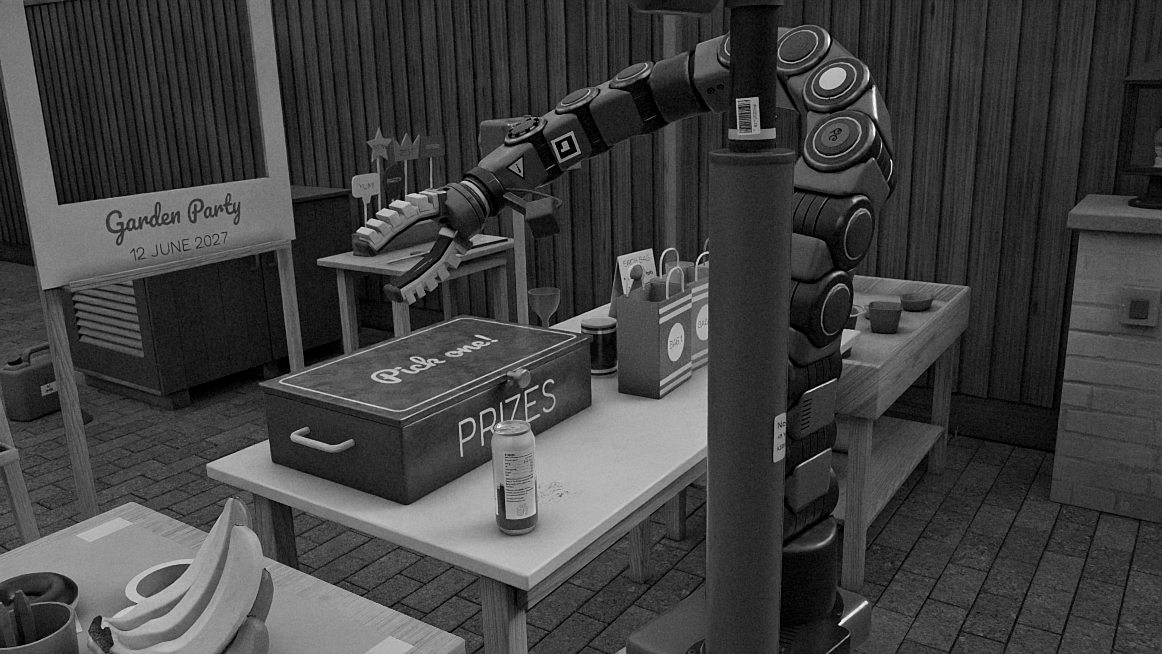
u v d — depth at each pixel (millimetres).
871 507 2382
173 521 1242
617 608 2268
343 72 4521
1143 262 2462
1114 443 2605
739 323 580
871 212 673
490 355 1442
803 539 717
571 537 1128
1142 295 2444
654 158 3673
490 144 1794
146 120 5558
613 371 1713
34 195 2245
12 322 5188
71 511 2865
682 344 1640
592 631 2180
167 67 5323
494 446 1112
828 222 653
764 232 563
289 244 2839
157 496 2962
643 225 3768
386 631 983
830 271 662
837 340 694
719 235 575
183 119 5341
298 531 2700
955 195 3064
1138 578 2327
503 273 3500
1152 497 2582
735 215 564
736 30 549
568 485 1270
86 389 4011
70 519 2824
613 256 3892
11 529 2761
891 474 2569
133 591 1028
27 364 3632
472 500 1234
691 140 3558
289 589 1069
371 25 4342
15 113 2186
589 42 3716
